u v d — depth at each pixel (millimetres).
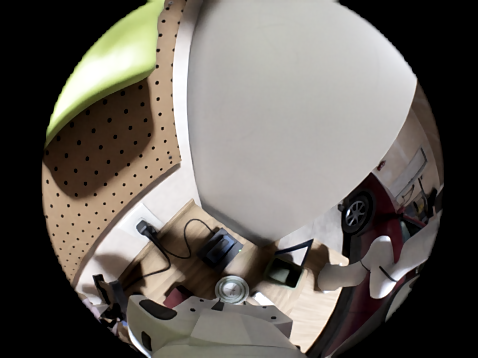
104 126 56
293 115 109
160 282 189
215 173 261
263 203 235
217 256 223
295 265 260
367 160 82
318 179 138
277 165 163
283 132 129
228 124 162
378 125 53
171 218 313
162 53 59
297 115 107
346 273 234
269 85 99
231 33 61
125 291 103
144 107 97
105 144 68
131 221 164
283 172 165
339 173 115
